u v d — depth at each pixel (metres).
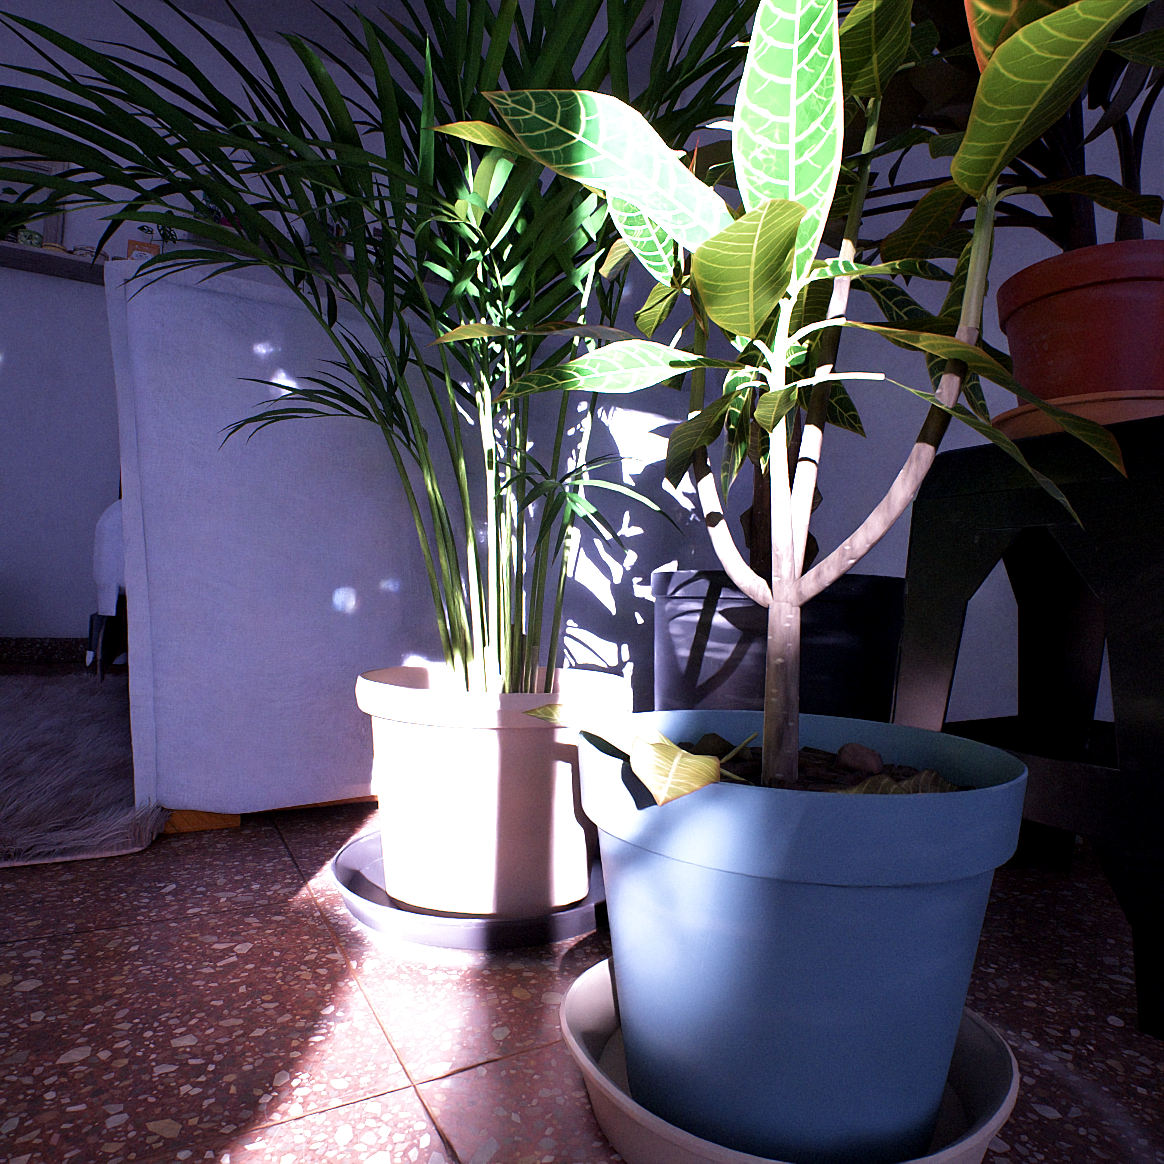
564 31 0.611
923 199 0.424
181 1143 0.371
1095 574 0.559
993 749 0.436
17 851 0.728
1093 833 0.541
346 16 2.841
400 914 0.599
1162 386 0.605
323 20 2.863
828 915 0.328
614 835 0.376
